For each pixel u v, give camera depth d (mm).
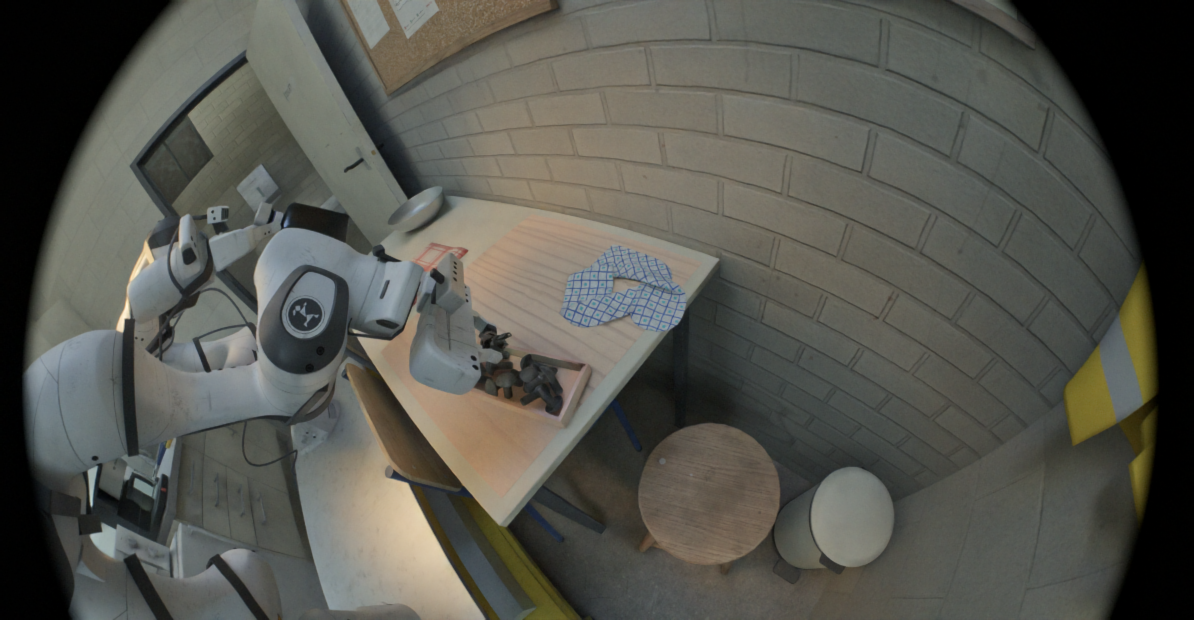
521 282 670
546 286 643
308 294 219
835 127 259
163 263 184
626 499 1114
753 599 838
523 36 391
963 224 204
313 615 310
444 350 336
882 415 541
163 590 97
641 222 658
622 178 587
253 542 834
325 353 231
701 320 784
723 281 633
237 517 835
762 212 447
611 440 1241
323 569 581
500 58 460
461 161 884
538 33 374
